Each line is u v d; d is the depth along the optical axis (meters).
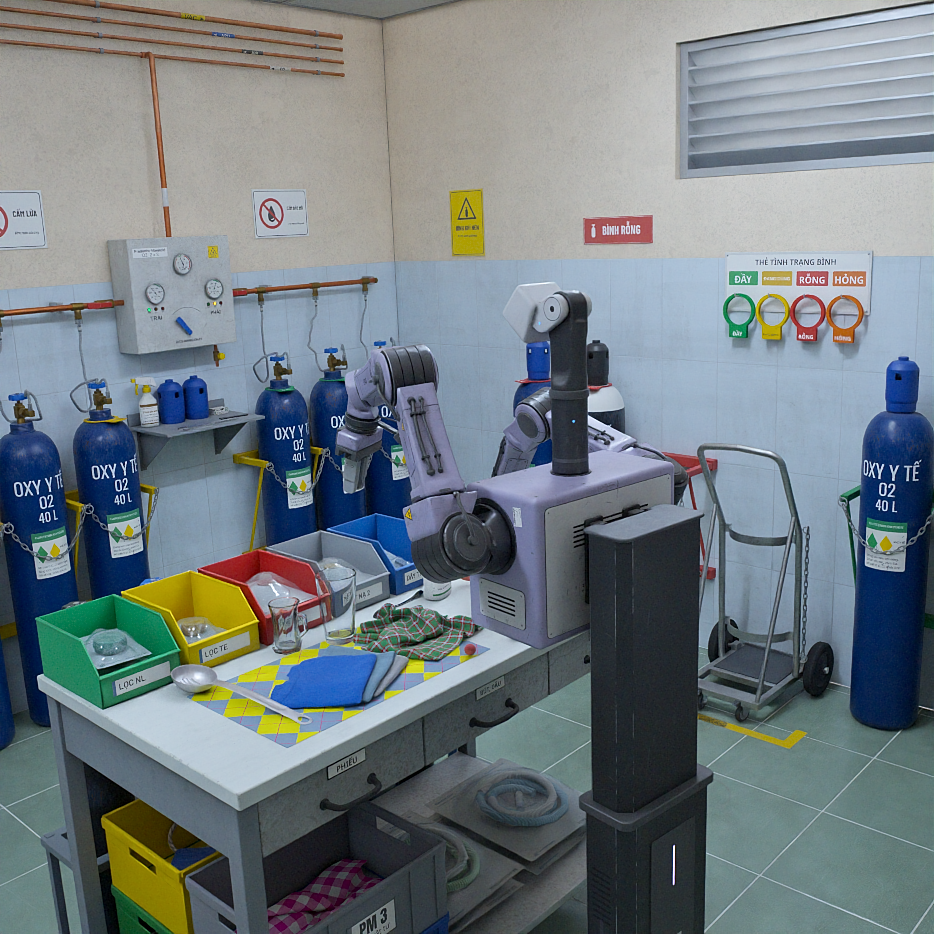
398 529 2.622
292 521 4.457
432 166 4.770
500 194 4.526
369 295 4.965
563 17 4.129
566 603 1.597
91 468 3.767
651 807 1.615
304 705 1.854
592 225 4.221
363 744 1.773
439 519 1.522
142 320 3.927
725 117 3.780
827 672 3.749
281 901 2.025
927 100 3.310
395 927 1.945
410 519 1.564
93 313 3.933
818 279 3.610
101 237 3.921
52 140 3.733
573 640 2.258
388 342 5.095
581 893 2.712
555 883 2.408
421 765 1.934
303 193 4.596
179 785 1.750
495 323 4.687
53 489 3.623
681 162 3.926
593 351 4.091
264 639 2.158
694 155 3.900
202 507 4.408
